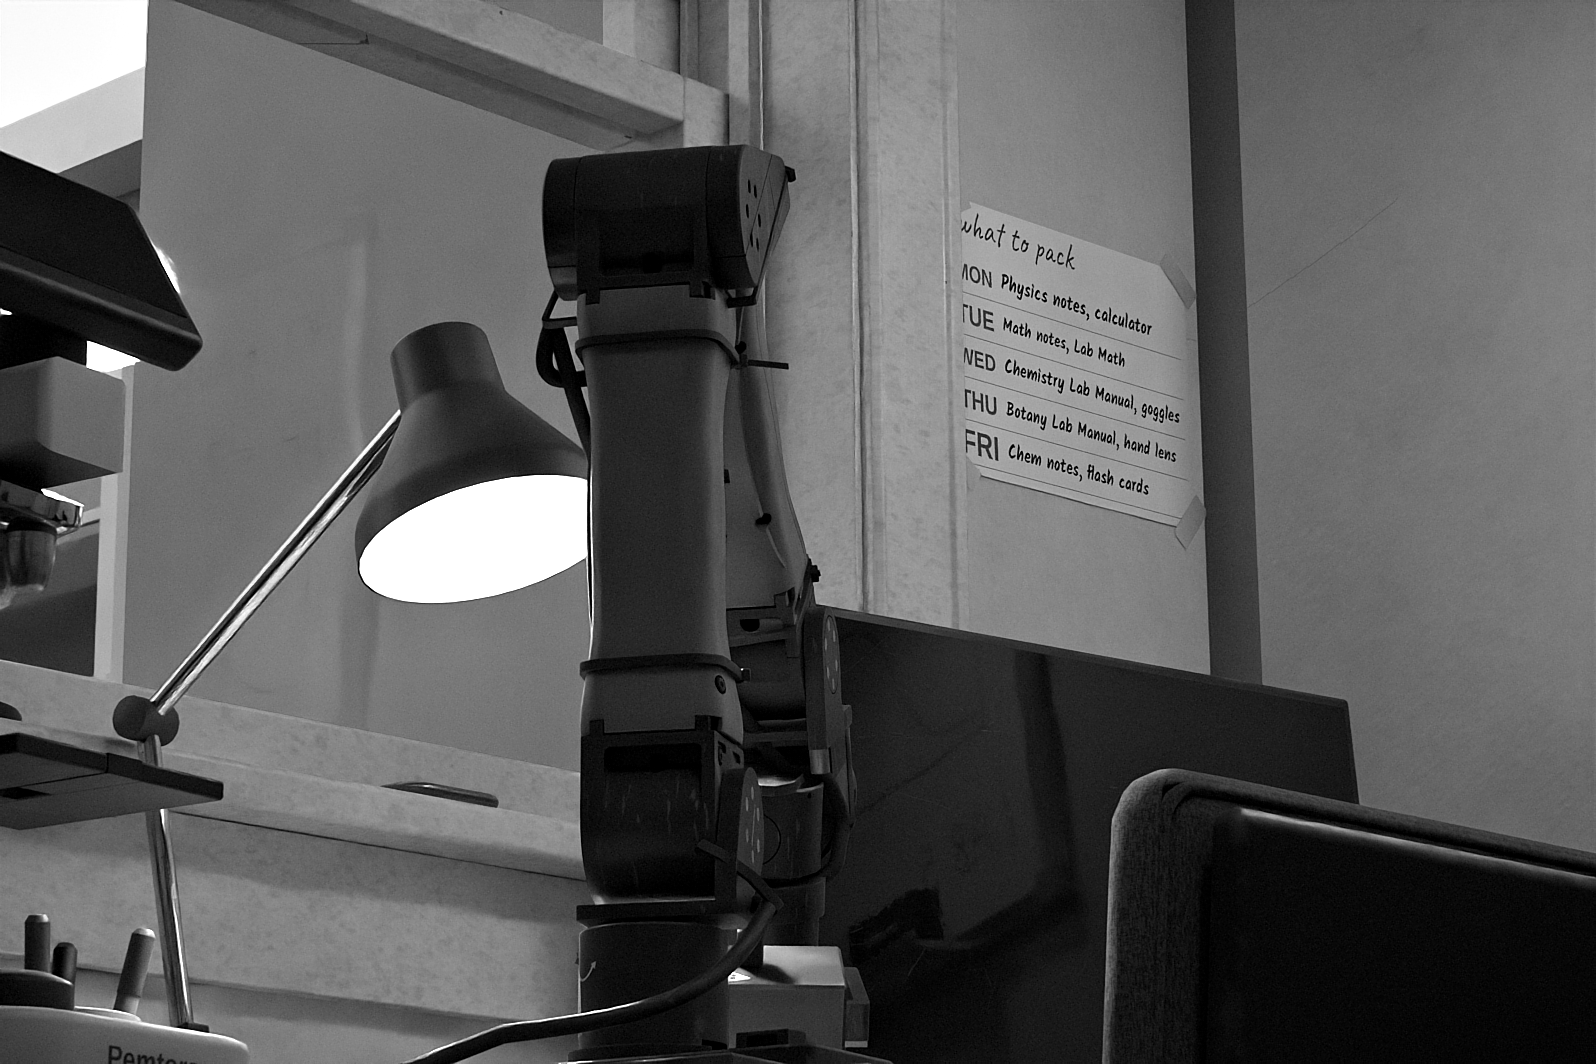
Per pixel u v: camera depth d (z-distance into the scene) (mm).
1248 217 2740
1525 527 2530
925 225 2528
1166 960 1456
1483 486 2559
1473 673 2537
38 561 1323
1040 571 2570
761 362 1677
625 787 1592
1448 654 2554
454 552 1885
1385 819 1555
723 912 1565
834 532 2451
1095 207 2691
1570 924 1583
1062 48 2697
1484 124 2613
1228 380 2725
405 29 2388
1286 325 2698
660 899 1601
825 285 2498
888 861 2201
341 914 2054
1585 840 2456
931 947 2201
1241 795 1493
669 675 1598
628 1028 1546
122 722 1907
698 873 1585
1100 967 2278
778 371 2513
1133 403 2679
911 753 2236
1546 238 2561
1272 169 2733
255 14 2364
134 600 3571
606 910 1574
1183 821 1468
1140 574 2650
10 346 1334
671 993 1505
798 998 1729
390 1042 2081
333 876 2055
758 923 1556
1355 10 2708
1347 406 2649
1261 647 2662
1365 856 1495
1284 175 2724
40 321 1326
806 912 1811
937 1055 2180
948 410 2506
